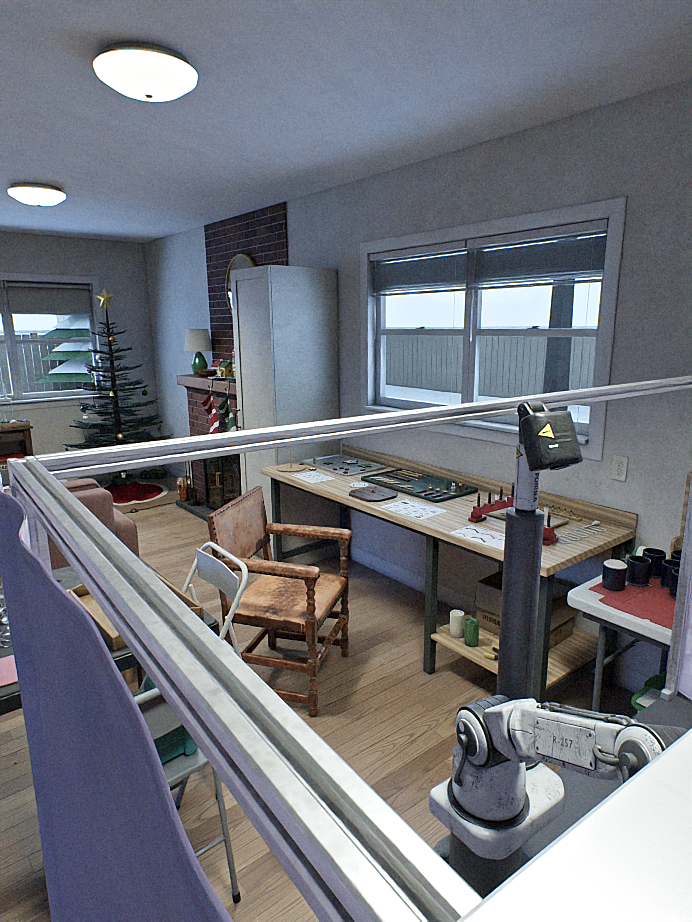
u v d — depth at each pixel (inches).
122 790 8.27
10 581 16.49
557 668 103.95
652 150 95.43
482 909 3.78
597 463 110.44
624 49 79.93
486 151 119.08
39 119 104.60
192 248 225.23
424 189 132.89
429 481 137.95
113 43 76.64
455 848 33.23
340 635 132.39
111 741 8.62
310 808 5.36
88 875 11.79
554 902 3.82
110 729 8.55
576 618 118.92
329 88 91.36
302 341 157.06
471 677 116.39
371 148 122.52
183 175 143.37
